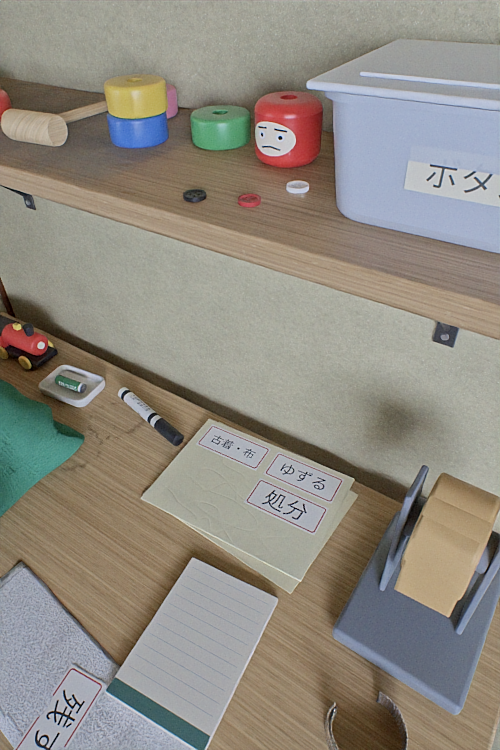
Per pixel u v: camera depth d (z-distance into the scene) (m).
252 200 0.332
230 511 0.603
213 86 0.483
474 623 0.486
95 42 0.532
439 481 0.421
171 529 0.592
